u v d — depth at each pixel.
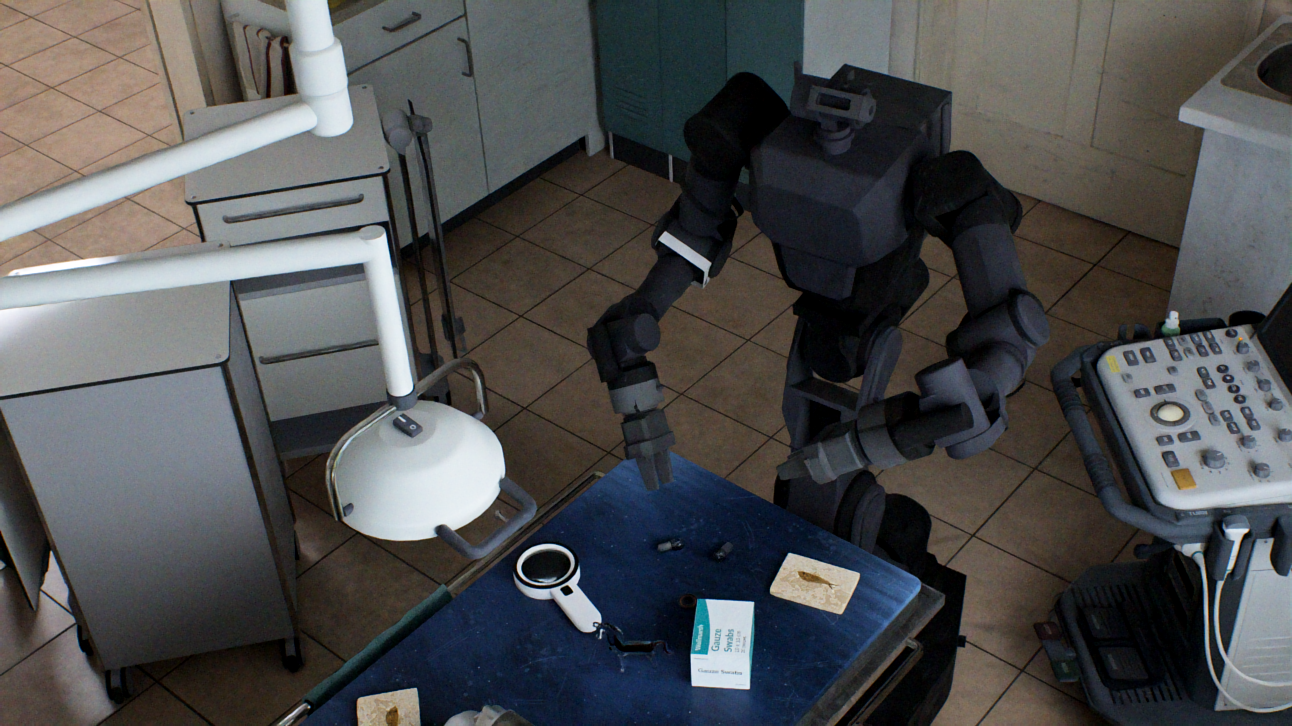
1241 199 3.737
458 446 1.595
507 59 4.655
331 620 3.589
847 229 2.398
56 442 2.990
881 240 2.400
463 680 2.439
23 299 1.419
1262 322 2.925
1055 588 3.559
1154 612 3.264
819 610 2.519
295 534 3.722
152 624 3.328
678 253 2.746
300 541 3.800
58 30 6.133
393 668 2.465
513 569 2.590
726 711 2.366
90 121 5.536
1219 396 2.841
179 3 4.260
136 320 3.048
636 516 2.712
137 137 5.429
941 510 3.778
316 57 1.519
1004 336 2.146
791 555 2.606
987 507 3.778
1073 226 4.718
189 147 1.502
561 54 4.839
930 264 4.597
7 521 3.180
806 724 2.398
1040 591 3.554
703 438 4.030
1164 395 2.868
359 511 1.577
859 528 2.847
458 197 4.719
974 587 3.574
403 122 3.593
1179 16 4.229
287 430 3.955
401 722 2.368
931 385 1.949
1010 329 2.139
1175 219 4.545
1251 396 2.827
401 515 1.565
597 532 2.685
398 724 2.365
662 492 2.757
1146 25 4.306
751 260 4.659
